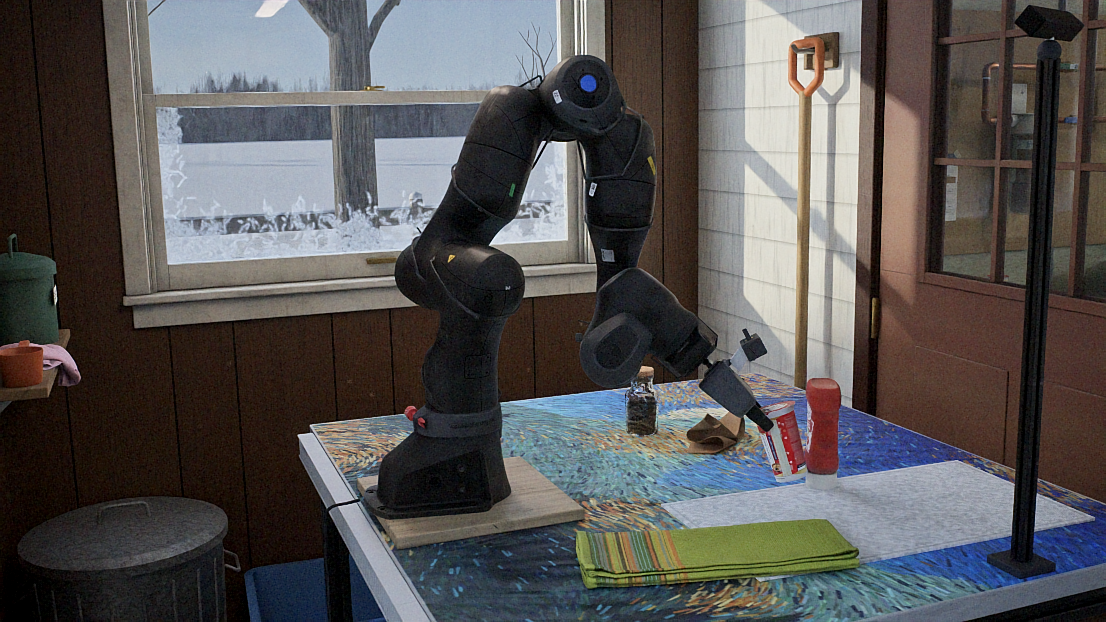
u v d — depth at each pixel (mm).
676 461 1841
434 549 1477
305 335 2791
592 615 1267
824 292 2585
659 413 2150
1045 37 1243
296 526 2858
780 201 2733
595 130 1573
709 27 3000
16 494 2596
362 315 2837
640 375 1980
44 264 2269
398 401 2907
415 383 2916
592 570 1337
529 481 1699
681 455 1874
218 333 2712
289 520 2849
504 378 3007
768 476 1752
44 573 2258
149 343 2656
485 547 1481
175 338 2676
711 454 1876
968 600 1292
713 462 1831
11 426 2570
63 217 2543
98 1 2500
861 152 2384
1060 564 1376
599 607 1288
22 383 1900
